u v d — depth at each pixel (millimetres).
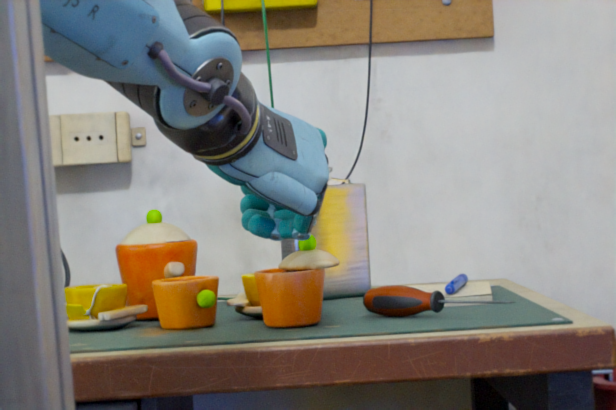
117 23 857
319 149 1112
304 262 1215
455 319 1209
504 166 1653
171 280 1282
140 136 1636
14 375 449
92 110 1640
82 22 836
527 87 1651
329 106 1646
